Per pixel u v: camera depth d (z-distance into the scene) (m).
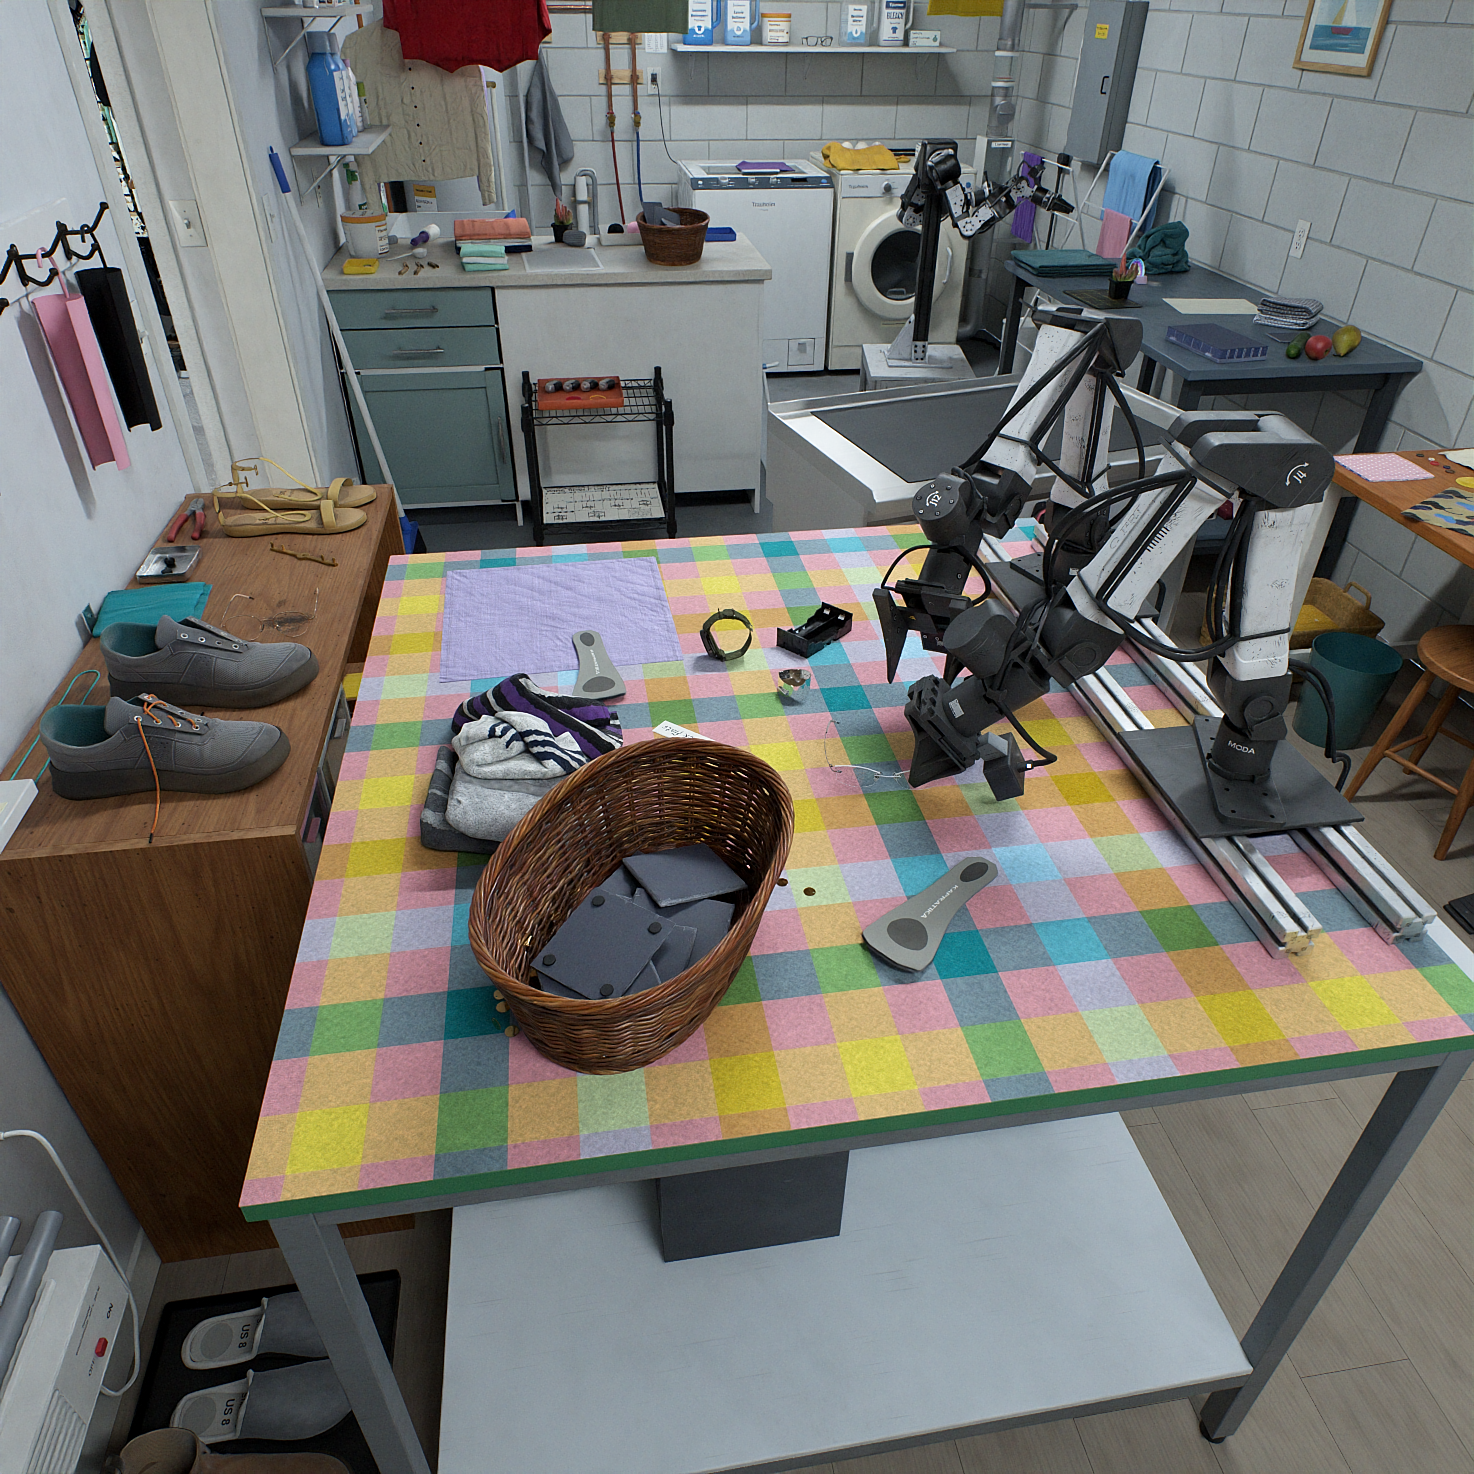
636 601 1.650
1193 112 4.196
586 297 3.624
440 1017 0.986
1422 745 2.753
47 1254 1.157
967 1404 1.349
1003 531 1.319
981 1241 1.524
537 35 3.746
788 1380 1.369
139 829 1.275
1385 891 1.081
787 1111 0.909
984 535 1.770
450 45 3.738
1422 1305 1.686
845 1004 1.005
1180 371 3.115
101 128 1.846
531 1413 1.334
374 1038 0.966
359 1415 1.072
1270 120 3.754
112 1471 1.329
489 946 0.919
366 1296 1.677
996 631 1.100
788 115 5.627
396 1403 1.104
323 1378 1.522
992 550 1.739
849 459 2.593
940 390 3.007
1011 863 1.169
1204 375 3.080
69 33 1.751
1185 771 1.232
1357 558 3.509
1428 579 3.221
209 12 2.539
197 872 1.281
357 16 4.422
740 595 1.673
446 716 1.389
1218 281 4.002
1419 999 1.018
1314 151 3.551
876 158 5.167
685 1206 1.419
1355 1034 0.983
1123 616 1.070
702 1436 1.315
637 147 5.537
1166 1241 1.527
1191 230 4.274
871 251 5.265
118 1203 1.618
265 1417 1.478
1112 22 4.534
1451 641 2.490
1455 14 2.962
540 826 1.044
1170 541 1.037
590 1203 1.564
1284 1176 1.867
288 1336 1.570
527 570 1.732
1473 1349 1.632
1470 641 2.491
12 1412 1.043
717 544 1.823
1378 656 2.897
